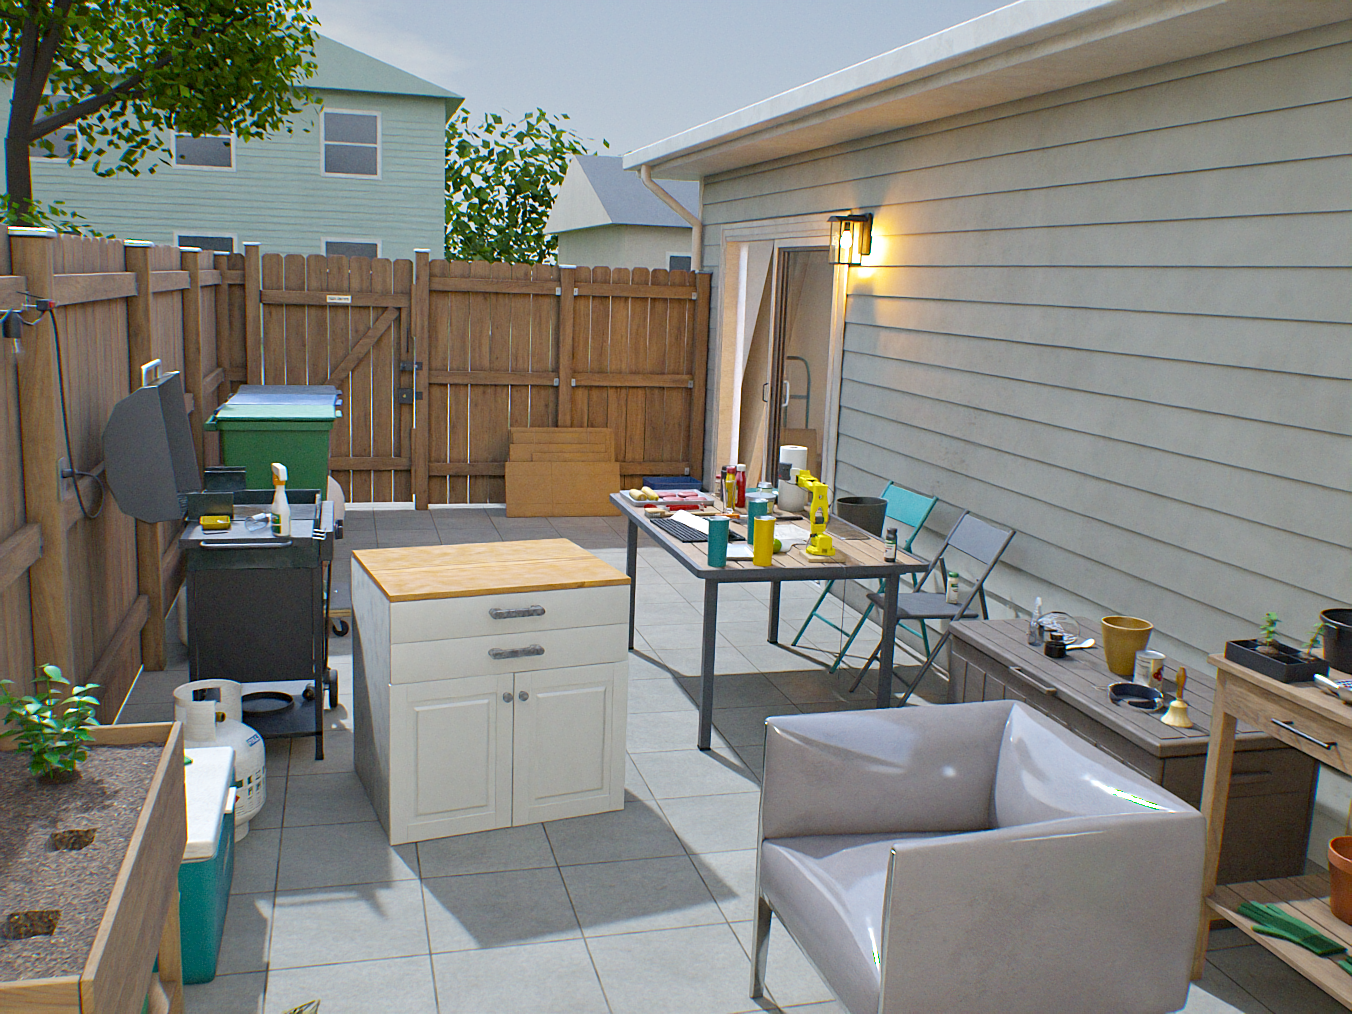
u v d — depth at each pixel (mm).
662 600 6528
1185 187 3908
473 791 3705
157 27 11817
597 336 8887
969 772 2816
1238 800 3238
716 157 7673
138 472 3895
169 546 5879
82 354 3961
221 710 3691
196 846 2805
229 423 5819
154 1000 2553
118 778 2380
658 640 5803
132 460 3883
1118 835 2294
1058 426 4633
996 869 2228
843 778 2772
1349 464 3274
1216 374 3782
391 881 3417
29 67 10072
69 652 3354
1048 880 2265
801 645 5812
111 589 4416
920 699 5111
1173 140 3962
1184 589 3927
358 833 3700
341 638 5638
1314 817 3408
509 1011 2834
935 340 5586
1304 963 2720
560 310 8729
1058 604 4636
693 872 3540
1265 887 3076
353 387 8490
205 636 4068
